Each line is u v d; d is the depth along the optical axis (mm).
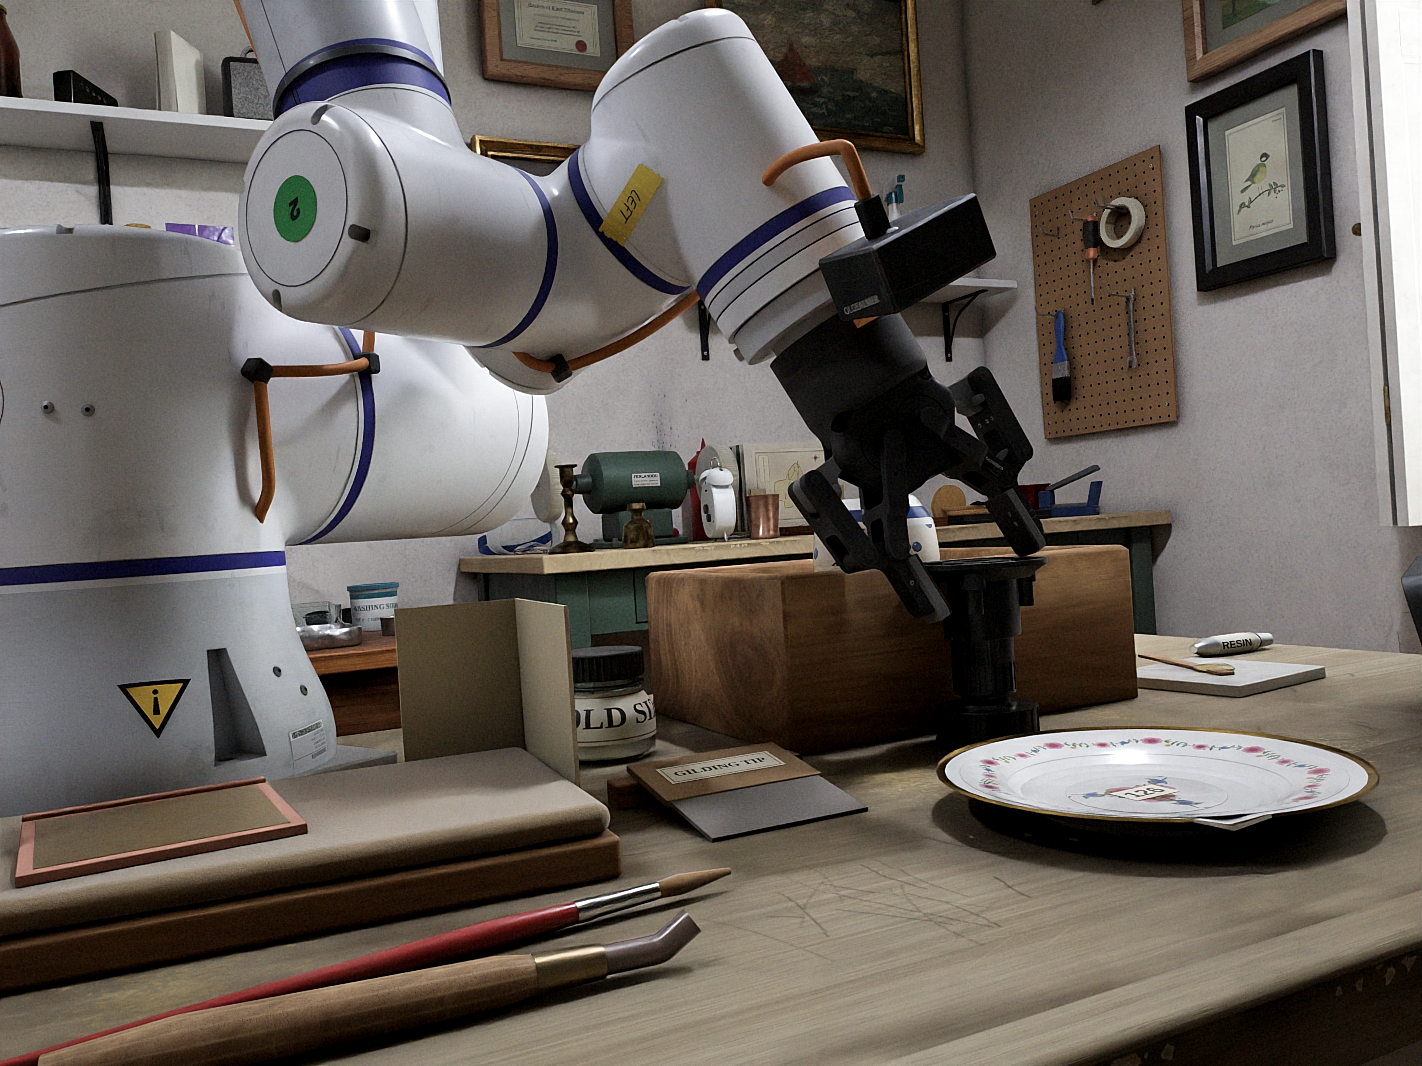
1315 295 2200
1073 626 699
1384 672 755
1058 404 2822
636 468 2255
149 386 550
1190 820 381
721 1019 291
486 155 2474
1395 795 457
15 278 534
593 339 652
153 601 548
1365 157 1824
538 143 2512
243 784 474
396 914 384
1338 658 830
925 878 392
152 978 346
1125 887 370
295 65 541
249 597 587
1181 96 2455
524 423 778
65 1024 316
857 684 629
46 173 2132
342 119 493
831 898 378
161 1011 320
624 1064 270
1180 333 2497
